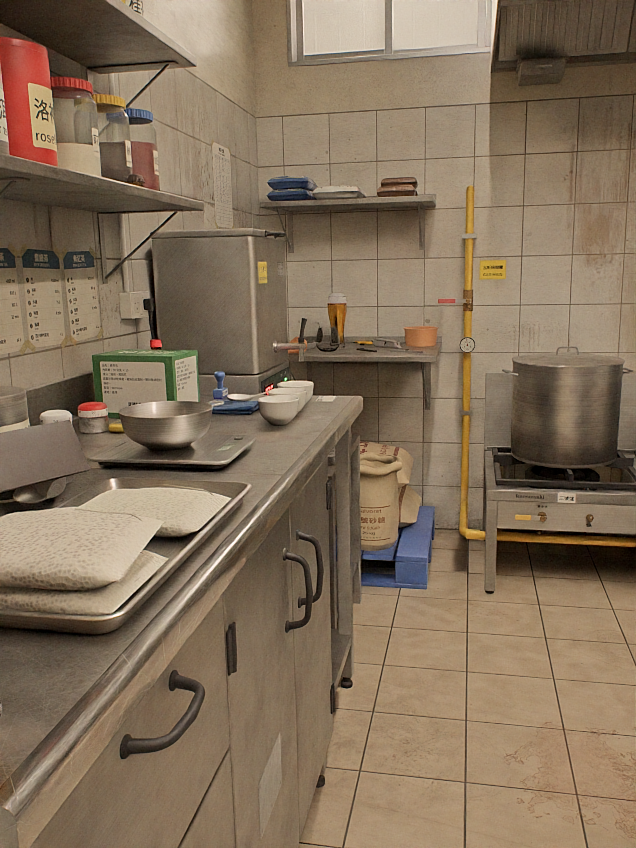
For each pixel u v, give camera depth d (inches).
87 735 22.49
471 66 119.87
